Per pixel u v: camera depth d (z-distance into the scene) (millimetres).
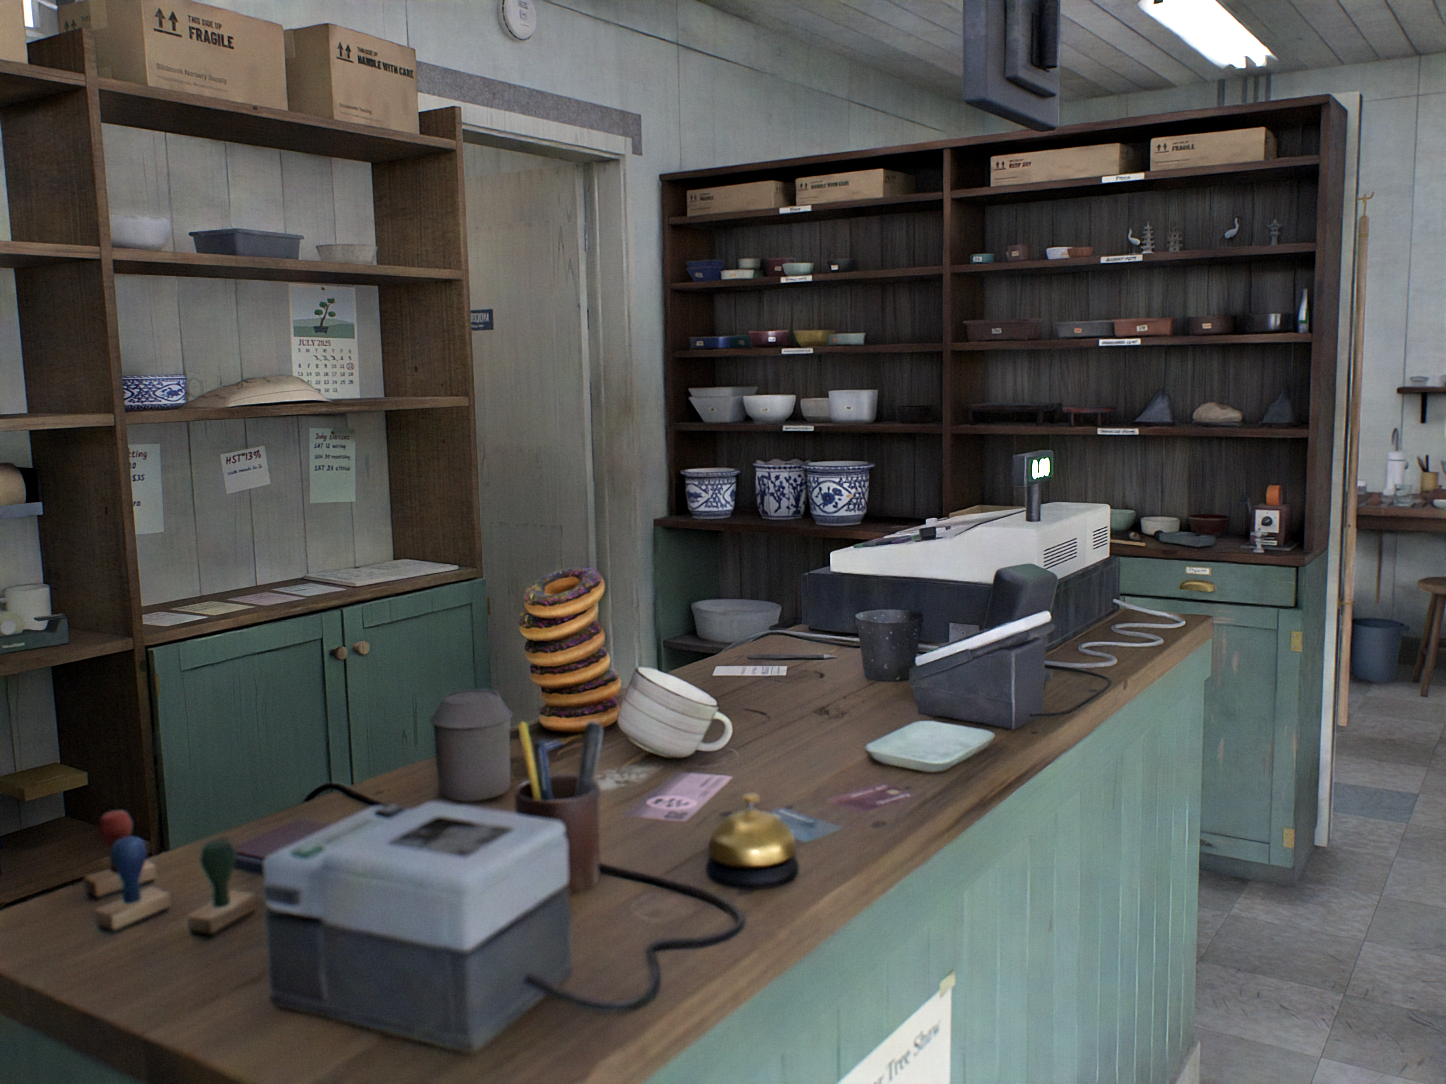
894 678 1906
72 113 2352
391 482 3341
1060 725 1665
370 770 2933
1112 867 1930
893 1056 1310
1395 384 5681
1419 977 2901
